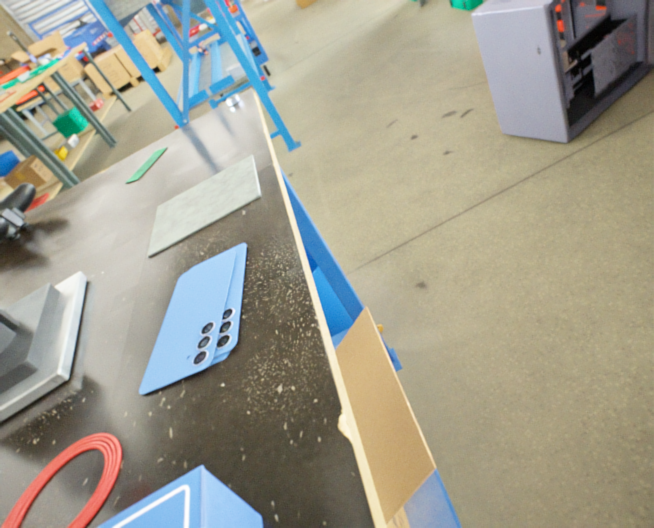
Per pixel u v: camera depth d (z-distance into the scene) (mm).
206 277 463
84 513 313
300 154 2695
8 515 348
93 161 4770
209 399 341
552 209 1500
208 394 346
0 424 437
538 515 925
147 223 646
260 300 403
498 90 1772
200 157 757
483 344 1247
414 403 1208
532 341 1193
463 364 1229
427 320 1387
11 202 878
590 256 1307
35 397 436
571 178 1567
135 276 542
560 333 1177
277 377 327
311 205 2203
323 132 2782
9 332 487
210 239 529
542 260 1368
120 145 4786
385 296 1537
